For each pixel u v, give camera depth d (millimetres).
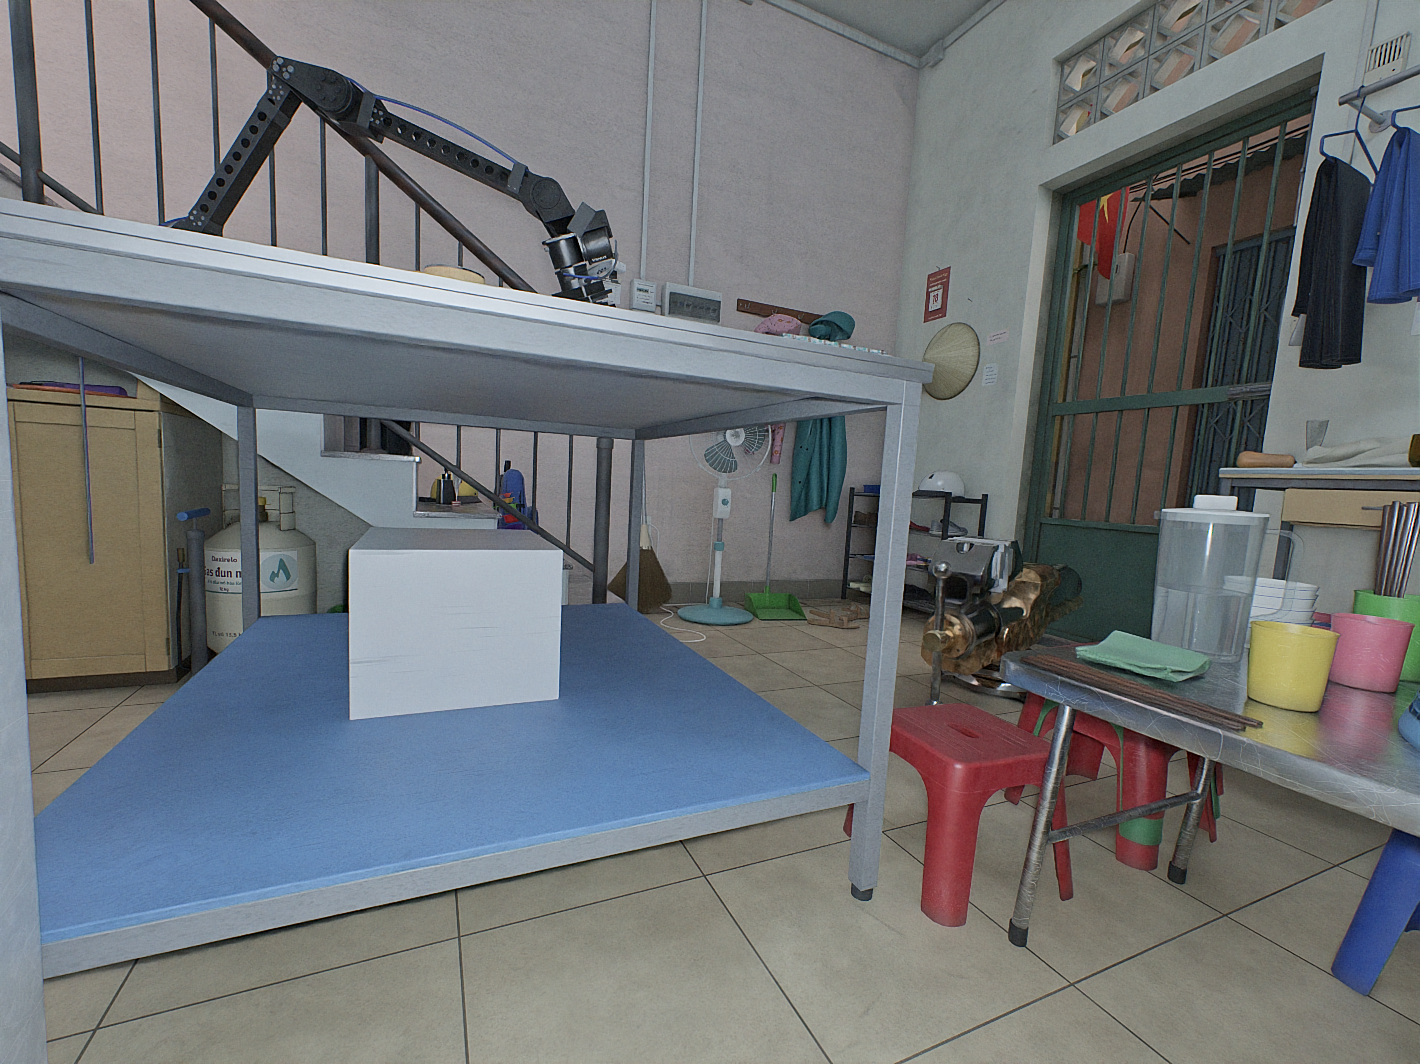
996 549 1891
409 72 2583
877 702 981
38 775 1279
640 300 3044
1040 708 1336
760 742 1085
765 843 1171
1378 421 1890
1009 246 3078
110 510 1686
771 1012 798
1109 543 2814
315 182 2492
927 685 2194
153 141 2276
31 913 498
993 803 1374
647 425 1955
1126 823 1171
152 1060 695
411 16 2563
